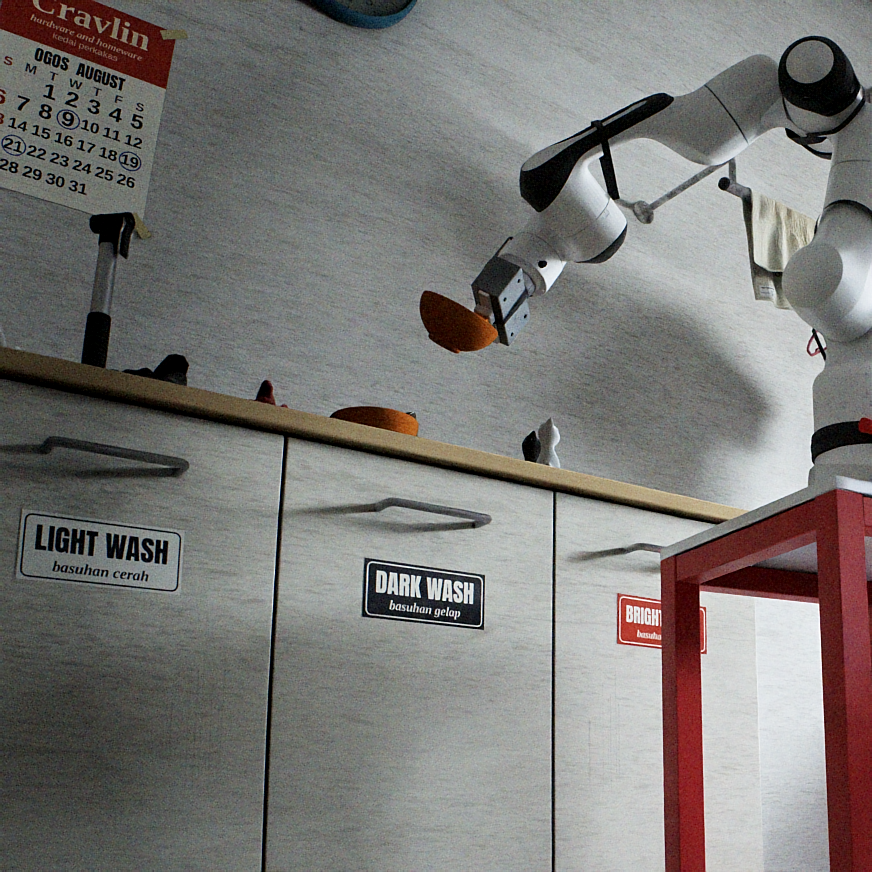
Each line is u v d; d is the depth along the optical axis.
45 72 1.659
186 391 1.262
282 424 1.340
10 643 1.104
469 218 2.204
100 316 1.230
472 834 1.446
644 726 1.673
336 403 1.943
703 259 2.654
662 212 2.585
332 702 1.344
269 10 1.958
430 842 1.403
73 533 1.165
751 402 2.687
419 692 1.428
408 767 1.400
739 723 1.807
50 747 1.115
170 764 1.199
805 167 2.989
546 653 1.574
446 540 1.493
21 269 1.601
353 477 1.413
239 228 1.862
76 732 1.136
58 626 1.140
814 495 1.298
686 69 2.725
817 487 1.295
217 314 1.813
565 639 1.601
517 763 1.511
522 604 1.560
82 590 1.163
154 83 1.786
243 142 1.889
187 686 1.226
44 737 1.112
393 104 2.118
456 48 2.245
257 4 1.942
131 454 1.185
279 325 1.889
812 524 1.299
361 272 2.017
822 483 1.288
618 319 2.437
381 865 1.352
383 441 1.432
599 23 2.542
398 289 2.066
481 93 2.273
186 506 1.258
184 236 1.791
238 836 1.238
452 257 2.162
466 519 1.520
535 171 1.604
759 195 2.358
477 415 2.145
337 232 1.994
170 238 1.774
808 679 2.664
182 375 1.316
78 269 1.662
